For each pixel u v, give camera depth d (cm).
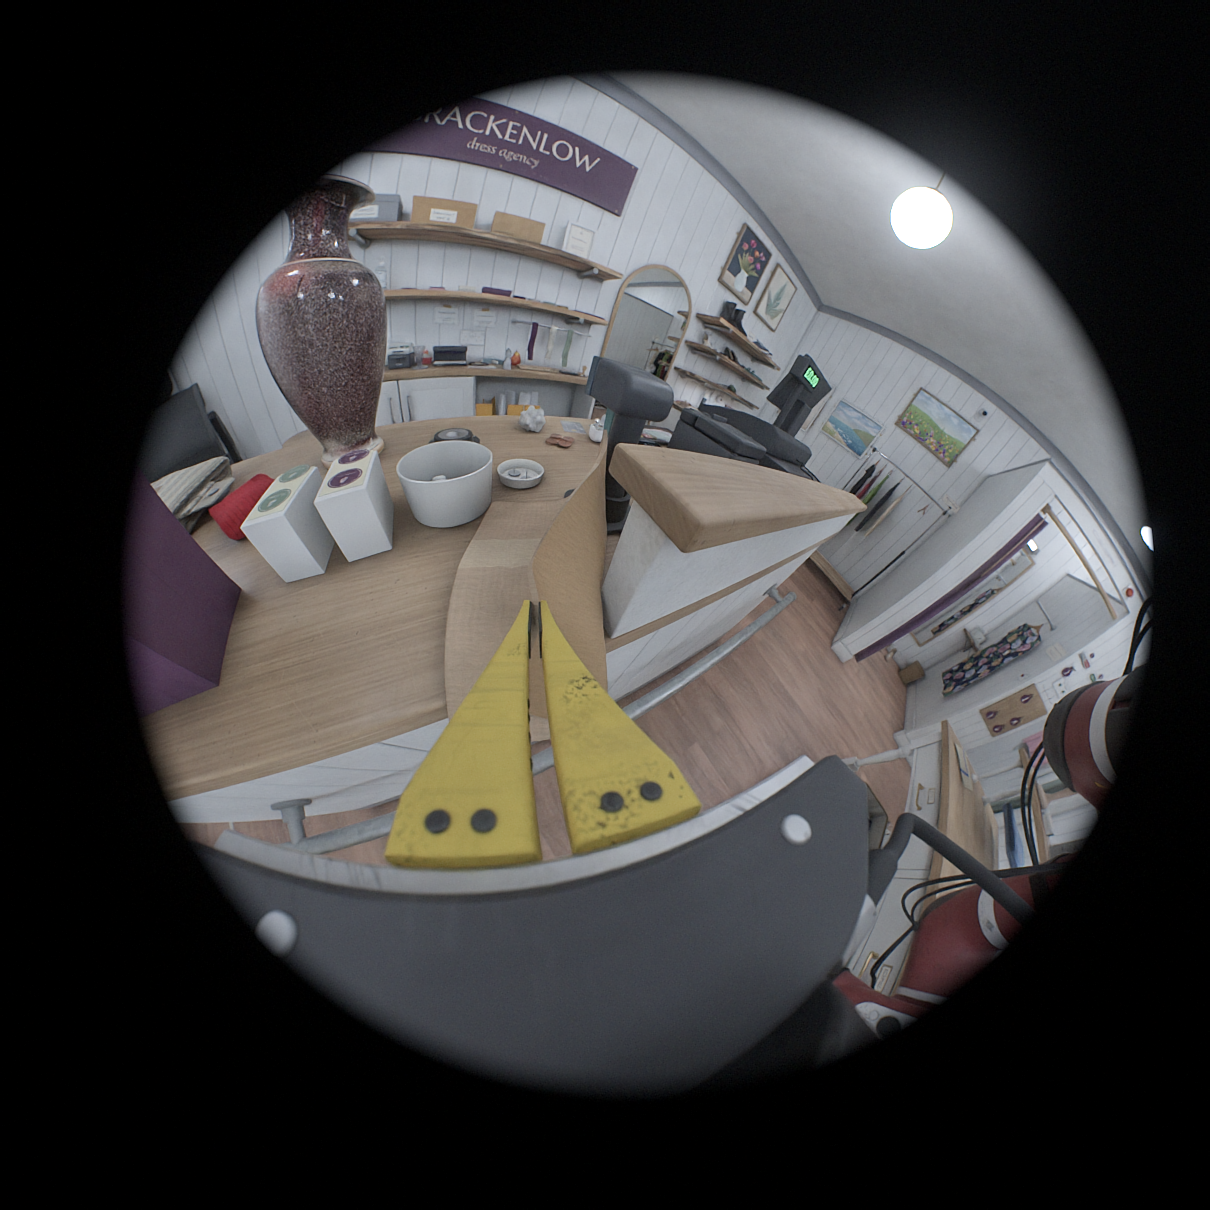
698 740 104.1
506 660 7.7
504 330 100.2
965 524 102.6
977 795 33.7
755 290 129.7
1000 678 82.9
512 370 101.0
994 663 91.2
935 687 150.7
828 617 211.2
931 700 143.8
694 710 113.6
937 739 55.2
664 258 95.0
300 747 7.0
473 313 82.5
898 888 22.7
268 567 11.2
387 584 16.9
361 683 11.8
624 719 6.0
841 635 181.1
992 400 72.5
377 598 15.8
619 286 105.1
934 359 99.8
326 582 14.1
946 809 29.8
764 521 14.2
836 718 135.3
